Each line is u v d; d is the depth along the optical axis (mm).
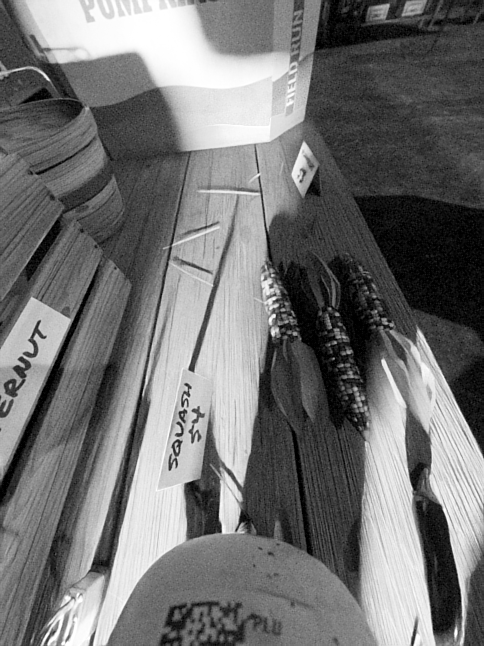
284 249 406
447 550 169
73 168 344
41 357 217
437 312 1265
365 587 187
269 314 304
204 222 470
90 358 282
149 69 503
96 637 186
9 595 178
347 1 7943
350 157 2236
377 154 2214
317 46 4790
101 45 469
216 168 587
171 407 279
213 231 452
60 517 231
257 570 54
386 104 2839
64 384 242
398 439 239
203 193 529
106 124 592
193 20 445
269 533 210
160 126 600
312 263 324
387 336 261
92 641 189
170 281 391
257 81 527
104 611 194
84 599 177
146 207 521
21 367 198
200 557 58
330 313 281
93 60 488
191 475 224
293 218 449
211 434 259
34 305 213
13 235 197
